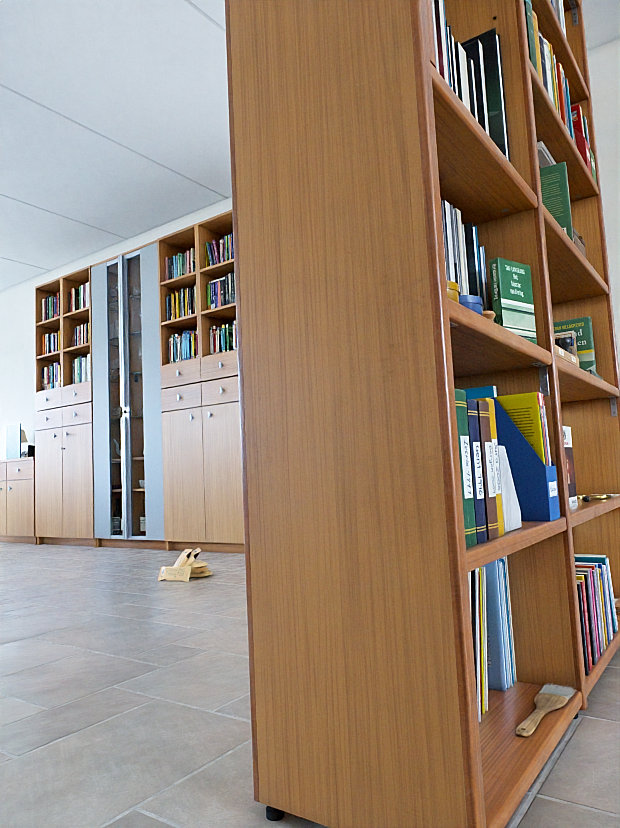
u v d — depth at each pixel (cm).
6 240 527.1
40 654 177.2
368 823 76.7
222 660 162.8
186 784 97.1
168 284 443.6
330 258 84.8
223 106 352.5
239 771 100.6
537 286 122.6
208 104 349.9
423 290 76.3
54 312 532.8
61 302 517.0
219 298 415.0
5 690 146.9
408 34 79.5
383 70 81.4
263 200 92.6
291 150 90.0
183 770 101.9
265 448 89.8
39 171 414.9
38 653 178.4
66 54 303.9
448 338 75.8
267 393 90.1
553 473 113.6
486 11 132.1
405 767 74.2
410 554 75.3
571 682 115.0
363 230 81.9
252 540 90.3
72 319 522.2
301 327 87.1
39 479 521.6
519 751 91.1
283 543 86.9
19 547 505.8
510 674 118.1
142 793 95.0
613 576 184.7
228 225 427.2
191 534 411.3
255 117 94.5
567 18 201.6
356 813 77.7
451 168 105.6
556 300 194.6
